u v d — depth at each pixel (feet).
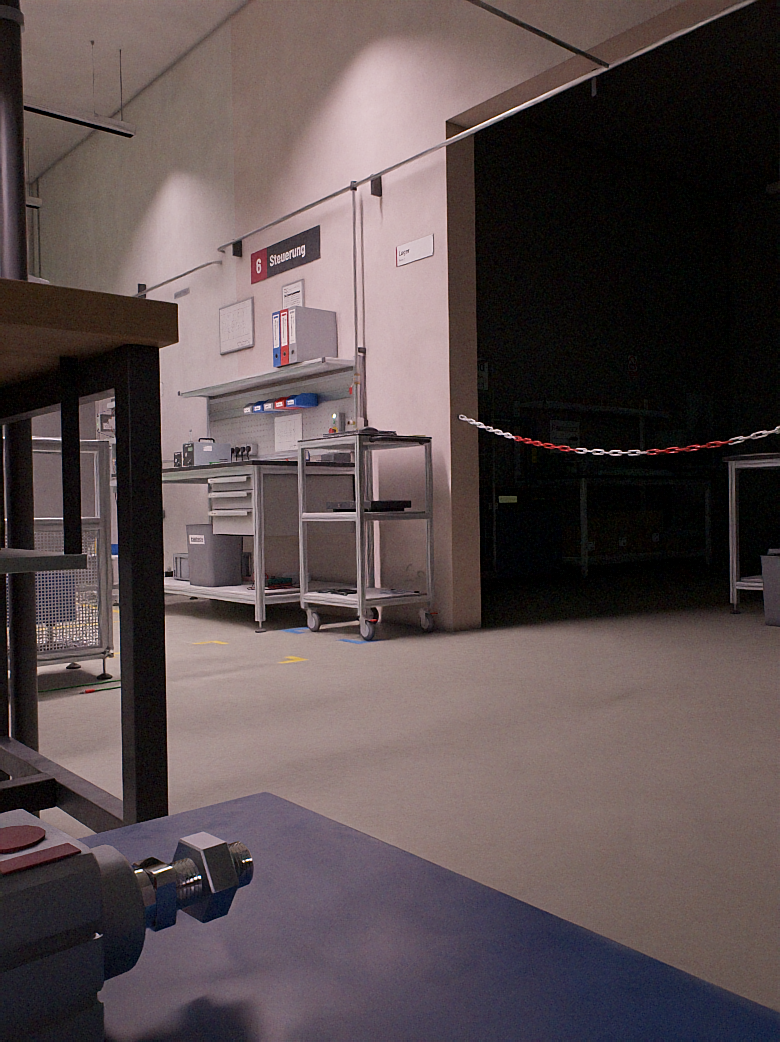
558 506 23.927
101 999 0.993
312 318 17.158
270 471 15.675
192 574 17.596
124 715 3.800
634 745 7.893
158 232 23.350
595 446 28.245
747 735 8.177
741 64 23.024
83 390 4.100
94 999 0.870
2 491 5.403
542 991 0.992
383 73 16.339
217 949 1.099
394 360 16.277
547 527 23.633
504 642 13.943
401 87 15.972
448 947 1.094
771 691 10.051
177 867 1.023
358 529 14.299
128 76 23.080
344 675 11.413
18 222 5.523
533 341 26.389
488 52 14.359
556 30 13.313
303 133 18.294
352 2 16.982
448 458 15.256
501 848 5.574
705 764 7.292
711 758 7.460
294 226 18.614
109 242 25.713
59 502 26.068
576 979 1.016
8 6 5.472
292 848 1.419
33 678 5.585
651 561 30.155
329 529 16.654
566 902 4.807
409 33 15.780
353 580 17.348
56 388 4.357
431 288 15.488
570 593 21.462
